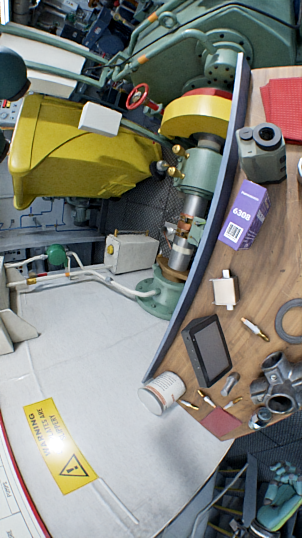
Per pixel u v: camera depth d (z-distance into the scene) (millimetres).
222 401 313
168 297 1017
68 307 876
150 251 1460
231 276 280
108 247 1260
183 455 295
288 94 77
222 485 695
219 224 271
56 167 853
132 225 1813
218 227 273
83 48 236
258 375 240
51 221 2316
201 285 340
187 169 703
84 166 939
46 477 155
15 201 1075
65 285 1059
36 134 565
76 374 534
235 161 209
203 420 357
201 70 309
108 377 560
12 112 775
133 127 656
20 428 261
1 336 442
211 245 288
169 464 266
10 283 737
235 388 284
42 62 211
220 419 306
